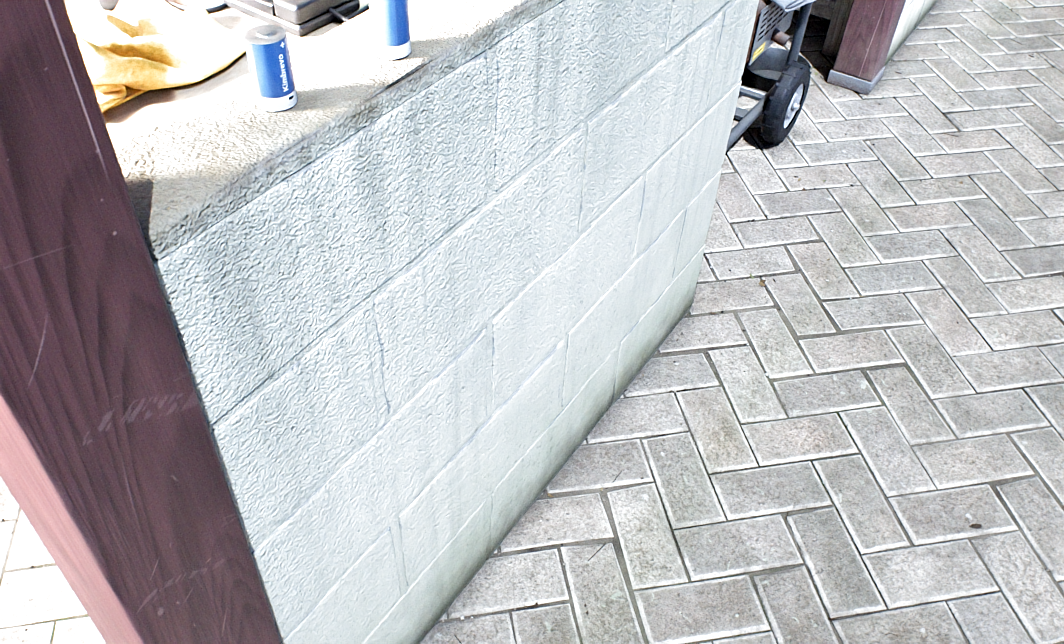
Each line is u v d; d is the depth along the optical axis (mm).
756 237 2117
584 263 1281
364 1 917
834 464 1632
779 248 2090
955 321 1920
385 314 878
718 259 2056
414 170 817
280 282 721
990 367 1820
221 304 673
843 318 1918
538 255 1131
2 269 494
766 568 1477
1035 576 1472
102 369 585
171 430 666
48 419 565
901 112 2558
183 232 611
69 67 478
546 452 1499
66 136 493
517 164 983
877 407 1739
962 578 1466
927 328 1905
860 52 2567
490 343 1125
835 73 2641
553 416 1448
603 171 1194
